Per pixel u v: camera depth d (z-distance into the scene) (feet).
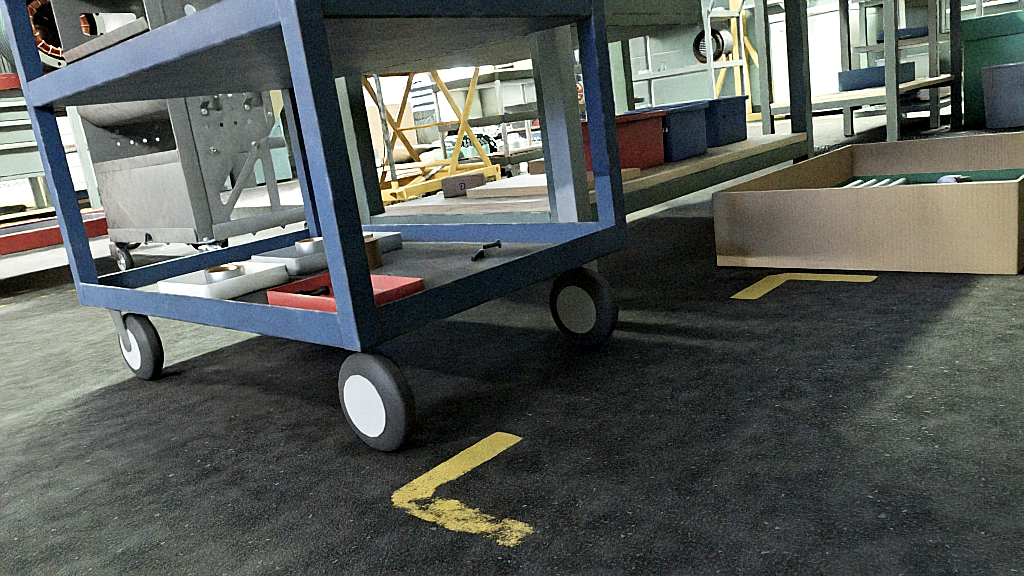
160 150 9.042
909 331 3.398
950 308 3.627
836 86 20.047
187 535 2.474
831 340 3.424
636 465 2.518
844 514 2.076
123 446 3.351
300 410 3.489
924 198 4.205
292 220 7.849
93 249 12.278
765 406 2.831
